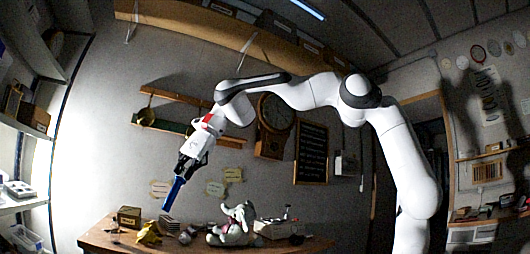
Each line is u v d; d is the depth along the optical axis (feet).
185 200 3.240
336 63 5.004
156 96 3.281
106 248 1.177
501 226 0.990
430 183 0.903
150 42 3.320
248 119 2.076
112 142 2.687
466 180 3.199
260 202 4.033
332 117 5.833
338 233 5.146
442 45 4.244
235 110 1.948
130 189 2.730
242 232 2.357
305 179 4.763
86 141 2.379
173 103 3.448
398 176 1.219
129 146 2.863
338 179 5.487
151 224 2.116
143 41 3.233
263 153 3.946
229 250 2.143
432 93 4.763
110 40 2.798
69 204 1.922
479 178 2.735
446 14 3.132
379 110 1.449
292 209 4.428
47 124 1.556
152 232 1.892
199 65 3.864
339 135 5.863
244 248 2.292
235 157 3.938
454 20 3.122
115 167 2.647
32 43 0.757
